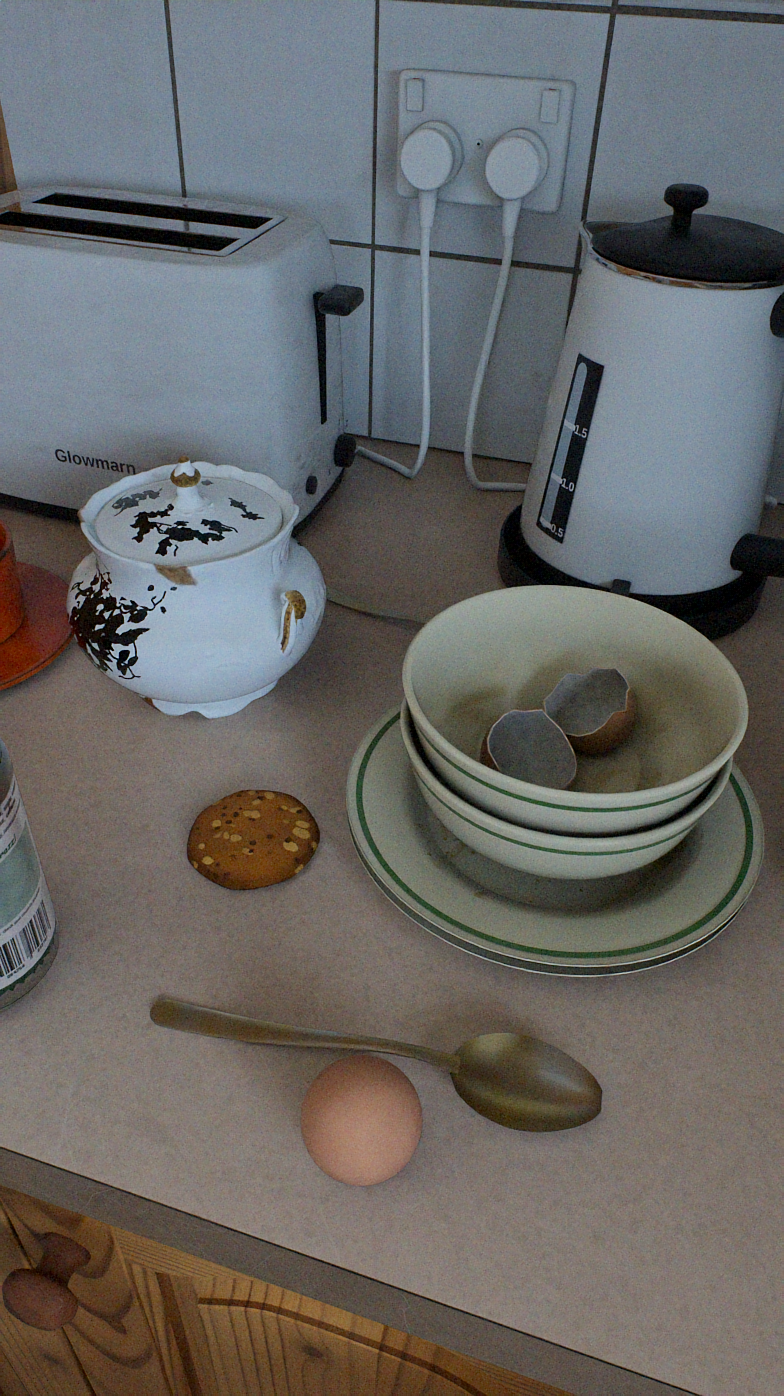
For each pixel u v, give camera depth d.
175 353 0.607
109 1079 0.386
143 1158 0.362
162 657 0.494
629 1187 0.359
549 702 0.474
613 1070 0.395
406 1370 0.432
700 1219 0.351
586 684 0.481
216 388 0.616
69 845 0.479
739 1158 0.369
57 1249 0.459
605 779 0.455
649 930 0.419
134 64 0.717
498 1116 0.371
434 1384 0.432
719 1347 0.320
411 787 0.487
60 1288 0.443
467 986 0.424
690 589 0.608
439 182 0.652
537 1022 0.411
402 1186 0.357
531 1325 0.324
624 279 0.528
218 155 0.738
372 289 0.766
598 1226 0.349
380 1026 0.407
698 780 0.385
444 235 0.724
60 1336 0.575
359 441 0.841
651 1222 0.350
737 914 0.433
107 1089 0.383
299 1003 0.415
